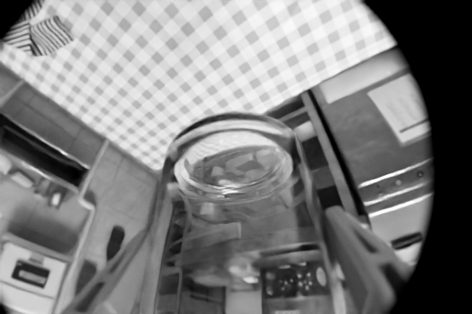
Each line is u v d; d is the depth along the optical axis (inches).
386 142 25.44
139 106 16.67
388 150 24.79
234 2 10.50
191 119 17.28
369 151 26.60
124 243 61.23
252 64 13.25
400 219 23.37
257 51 12.54
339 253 2.10
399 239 28.60
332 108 34.45
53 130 55.52
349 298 23.77
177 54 13.16
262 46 12.26
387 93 28.26
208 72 13.98
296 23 10.95
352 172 26.88
